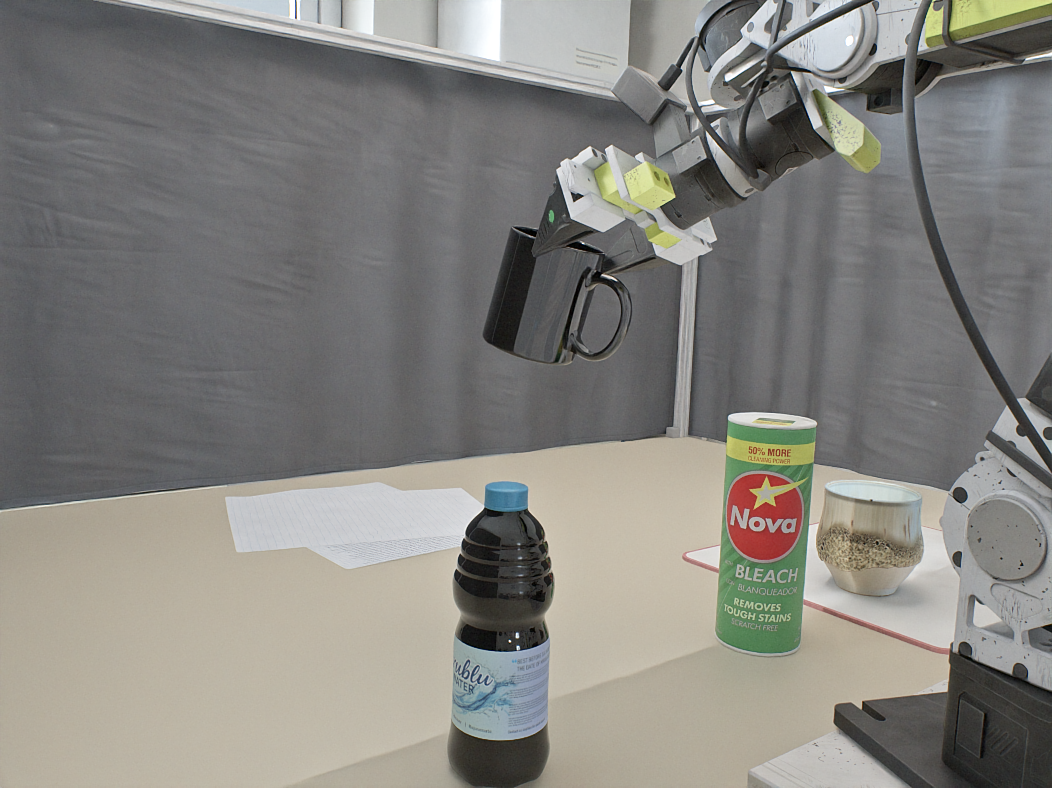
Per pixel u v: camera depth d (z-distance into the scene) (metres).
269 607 0.754
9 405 1.019
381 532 0.977
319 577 0.831
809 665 0.674
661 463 1.401
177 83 1.086
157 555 0.879
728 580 0.697
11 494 1.031
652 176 0.608
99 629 0.697
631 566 0.893
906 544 0.794
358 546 0.927
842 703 0.566
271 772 0.507
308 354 1.223
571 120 1.442
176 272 1.113
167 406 1.127
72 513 1.015
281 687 0.611
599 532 1.009
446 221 1.328
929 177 1.272
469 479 1.249
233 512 1.037
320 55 1.183
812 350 1.449
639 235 0.737
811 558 0.926
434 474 1.272
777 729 0.575
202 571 0.837
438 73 1.295
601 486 1.233
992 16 0.456
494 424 1.424
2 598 0.754
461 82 1.311
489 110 1.349
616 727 0.571
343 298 1.246
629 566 0.893
